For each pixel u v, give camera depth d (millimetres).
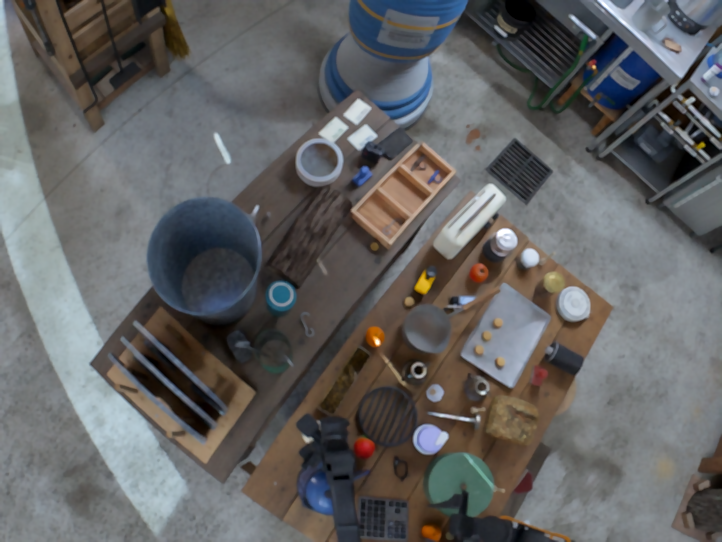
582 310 1866
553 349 1722
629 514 2495
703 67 2634
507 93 2962
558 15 2544
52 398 1137
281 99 2133
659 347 2988
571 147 3110
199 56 1905
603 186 3153
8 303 1098
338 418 1044
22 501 914
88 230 1411
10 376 1034
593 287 2866
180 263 1103
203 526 1373
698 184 3048
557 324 1825
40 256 1239
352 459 974
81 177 1429
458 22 2916
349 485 947
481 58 2933
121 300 1445
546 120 3067
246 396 1156
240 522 1472
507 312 1724
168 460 1382
